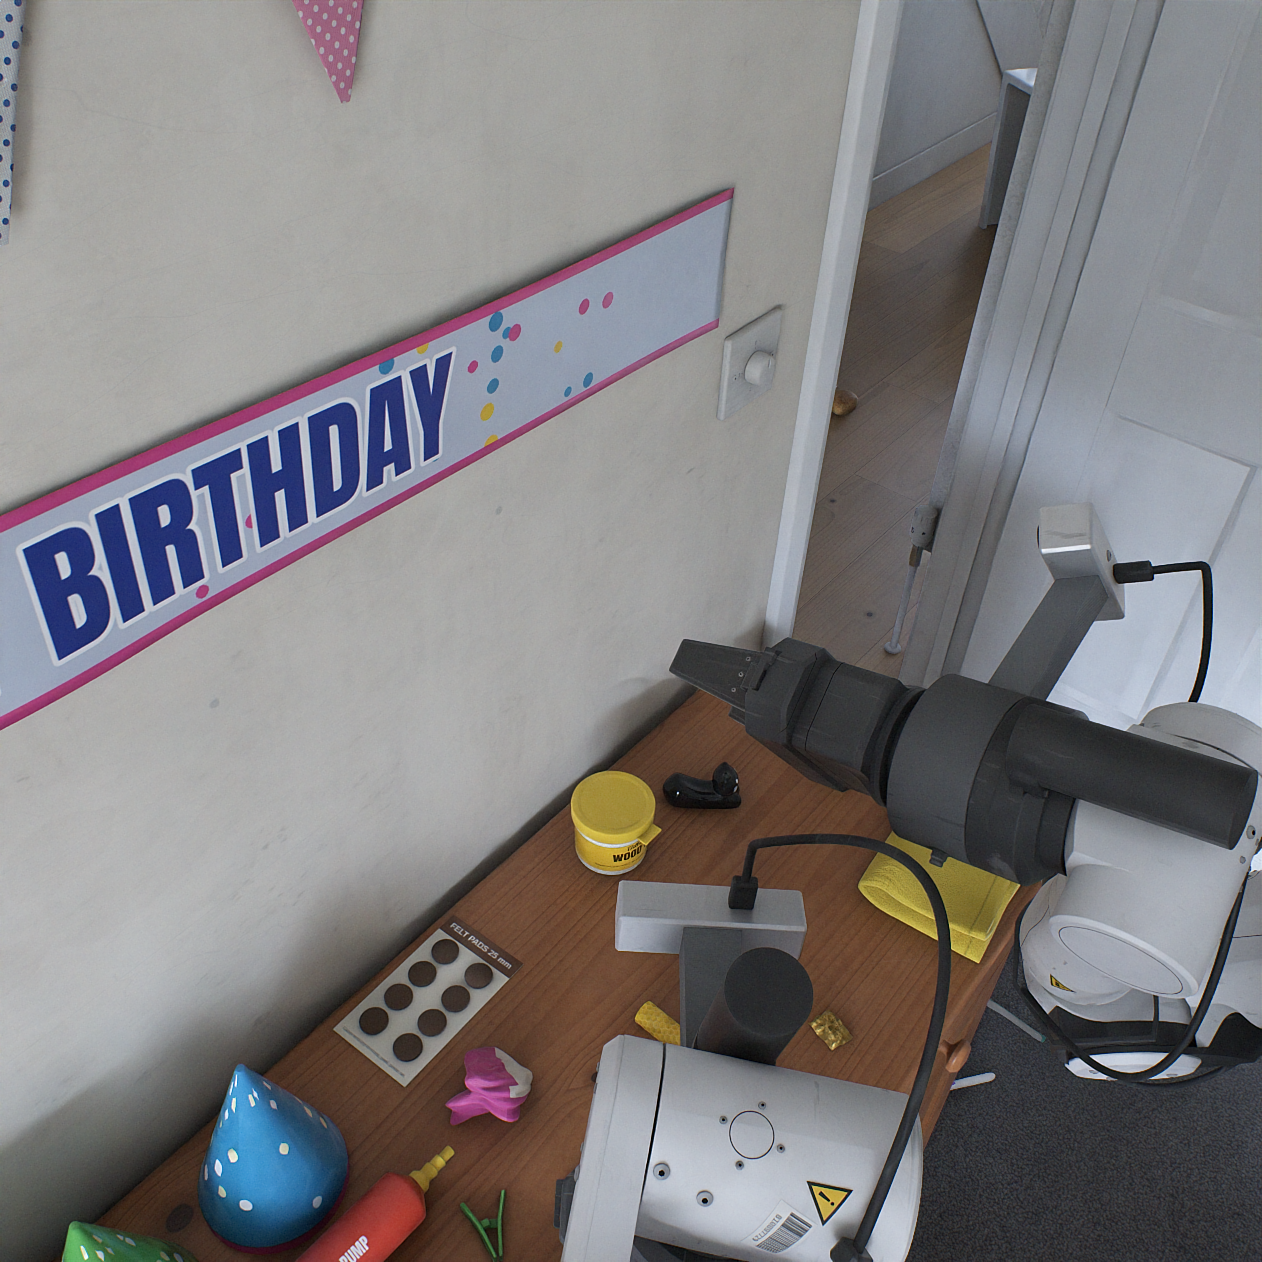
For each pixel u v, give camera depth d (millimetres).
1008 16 4700
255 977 987
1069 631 606
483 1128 992
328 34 637
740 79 960
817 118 1077
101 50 558
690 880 1185
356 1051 1037
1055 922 541
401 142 720
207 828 858
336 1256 871
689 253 1004
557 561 1066
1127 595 2117
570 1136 991
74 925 797
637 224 938
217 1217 904
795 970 473
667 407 1096
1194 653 2087
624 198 911
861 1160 437
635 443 1080
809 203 1133
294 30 631
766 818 1247
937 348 3754
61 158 566
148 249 621
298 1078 1017
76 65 552
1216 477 1914
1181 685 2134
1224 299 1777
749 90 976
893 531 3041
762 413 1251
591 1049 1048
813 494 1408
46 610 663
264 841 916
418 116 721
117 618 706
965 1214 1795
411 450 841
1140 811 512
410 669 965
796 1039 1064
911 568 2559
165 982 898
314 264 709
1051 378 2000
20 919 758
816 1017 1076
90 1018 851
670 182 948
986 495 2227
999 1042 2006
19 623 654
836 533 3025
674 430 1124
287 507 774
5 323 580
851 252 1208
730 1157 435
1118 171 1773
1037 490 2121
